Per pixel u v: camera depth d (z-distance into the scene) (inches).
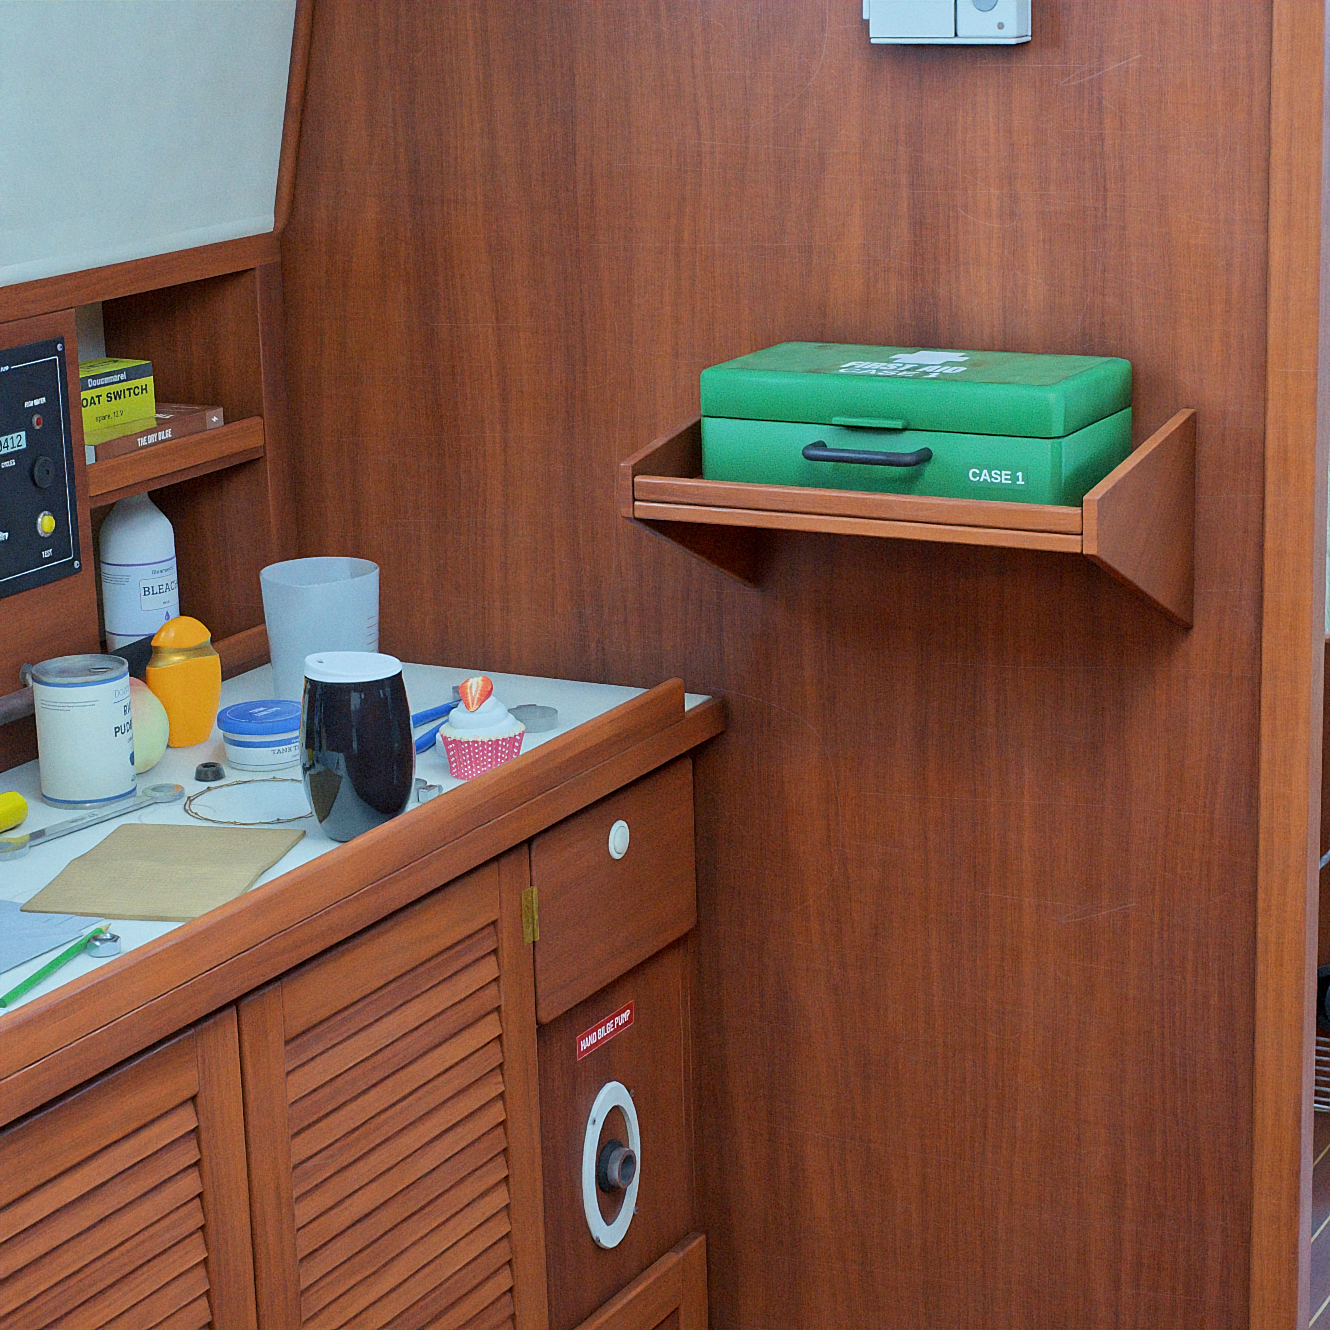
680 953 112.93
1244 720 102.32
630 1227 111.50
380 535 116.38
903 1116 111.75
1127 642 103.59
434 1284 99.02
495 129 110.15
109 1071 83.40
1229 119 97.95
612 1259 110.53
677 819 110.29
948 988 109.71
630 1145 110.83
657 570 111.24
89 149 104.25
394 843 93.18
